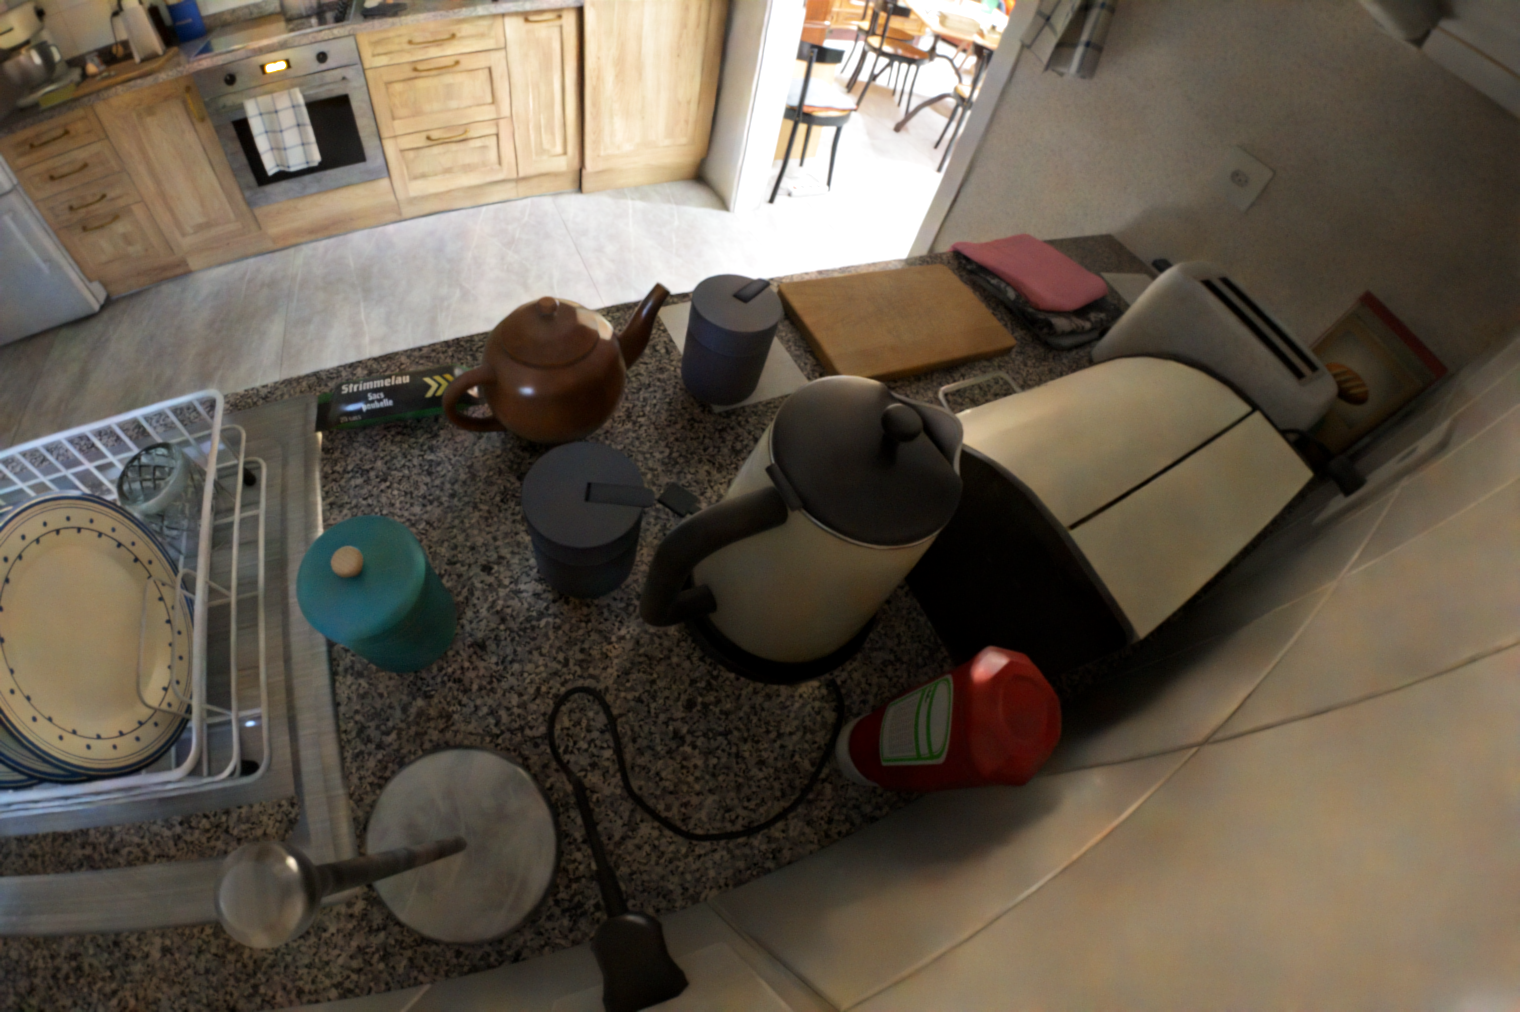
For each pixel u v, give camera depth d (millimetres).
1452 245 368
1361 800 73
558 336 470
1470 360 373
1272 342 452
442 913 312
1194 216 747
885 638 453
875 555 284
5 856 288
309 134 1786
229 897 118
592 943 185
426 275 2132
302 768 371
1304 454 588
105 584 336
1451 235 366
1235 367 462
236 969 278
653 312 544
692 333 540
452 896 319
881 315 677
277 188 1955
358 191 2119
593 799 376
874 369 619
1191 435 372
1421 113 357
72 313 1902
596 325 494
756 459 335
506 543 500
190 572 381
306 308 2012
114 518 357
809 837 359
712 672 436
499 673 430
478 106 2013
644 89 2126
